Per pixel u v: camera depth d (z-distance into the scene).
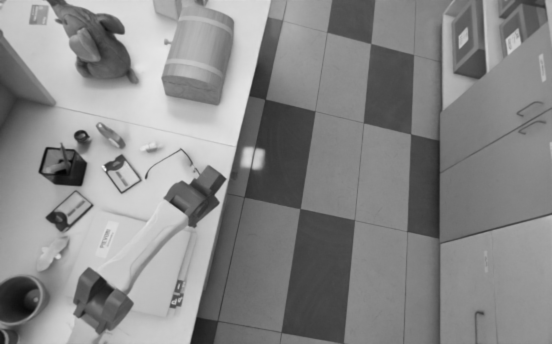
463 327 1.560
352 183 2.018
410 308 1.829
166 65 1.110
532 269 1.275
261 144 2.009
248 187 1.910
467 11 2.250
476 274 1.551
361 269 1.857
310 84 2.202
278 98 2.130
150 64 1.230
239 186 1.904
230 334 1.653
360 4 2.501
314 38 2.331
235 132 1.194
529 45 1.535
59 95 1.139
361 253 1.887
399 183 2.067
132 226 1.021
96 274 0.637
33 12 1.225
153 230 0.697
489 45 1.908
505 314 1.350
